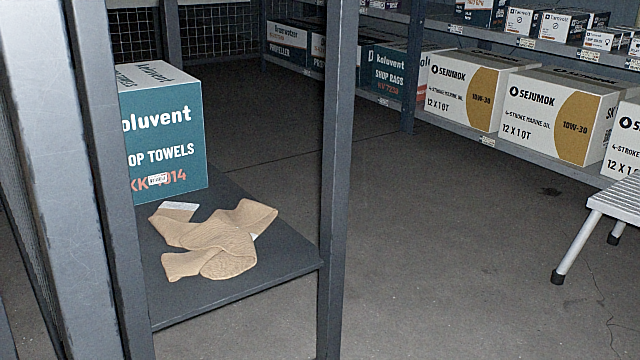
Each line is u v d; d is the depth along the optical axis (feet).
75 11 1.857
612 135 5.419
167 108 3.612
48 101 1.452
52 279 1.683
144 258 3.146
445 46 8.023
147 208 3.704
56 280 1.655
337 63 2.621
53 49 1.412
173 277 2.961
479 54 7.160
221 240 3.206
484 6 6.289
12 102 1.413
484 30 6.266
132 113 3.485
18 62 1.376
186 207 3.699
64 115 1.489
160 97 3.555
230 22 14.812
